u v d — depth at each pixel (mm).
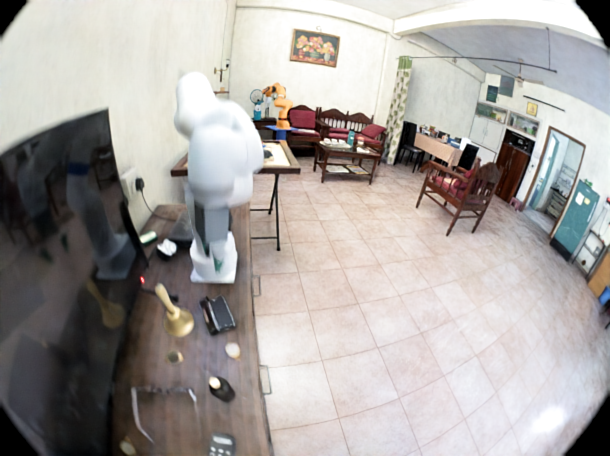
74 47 176
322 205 2181
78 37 169
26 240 110
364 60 3128
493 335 933
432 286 1340
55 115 214
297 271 1386
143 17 396
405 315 1131
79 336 182
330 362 881
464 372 762
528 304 1107
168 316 406
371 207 2266
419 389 730
